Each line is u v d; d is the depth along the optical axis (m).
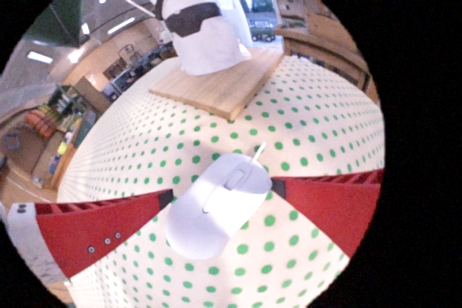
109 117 0.416
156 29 3.407
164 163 0.147
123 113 0.338
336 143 0.054
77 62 2.476
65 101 1.329
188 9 0.097
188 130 0.160
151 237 0.100
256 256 0.054
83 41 1.187
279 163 0.086
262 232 0.064
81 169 0.304
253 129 0.117
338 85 0.062
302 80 0.112
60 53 1.039
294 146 0.085
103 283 0.065
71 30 0.418
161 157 0.155
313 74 0.103
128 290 0.058
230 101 0.132
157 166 0.150
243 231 0.072
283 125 0.101
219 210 0.063
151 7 2.162
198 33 0.139
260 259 0.051
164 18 0.131
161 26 3.108
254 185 0.071
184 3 0.088
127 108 0.346
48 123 0.831
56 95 1.107
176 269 0.071
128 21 2.368
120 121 0.311
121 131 0.266
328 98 0.074
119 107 0.414
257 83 0.131
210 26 0.126
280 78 0.136
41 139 0.665
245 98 0.128
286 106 0.109
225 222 0.058
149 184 0.140
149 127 0.210
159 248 0.089
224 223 0.058
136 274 0.074
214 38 0.144
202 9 0.097
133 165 0.173
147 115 0.242
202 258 0.058
